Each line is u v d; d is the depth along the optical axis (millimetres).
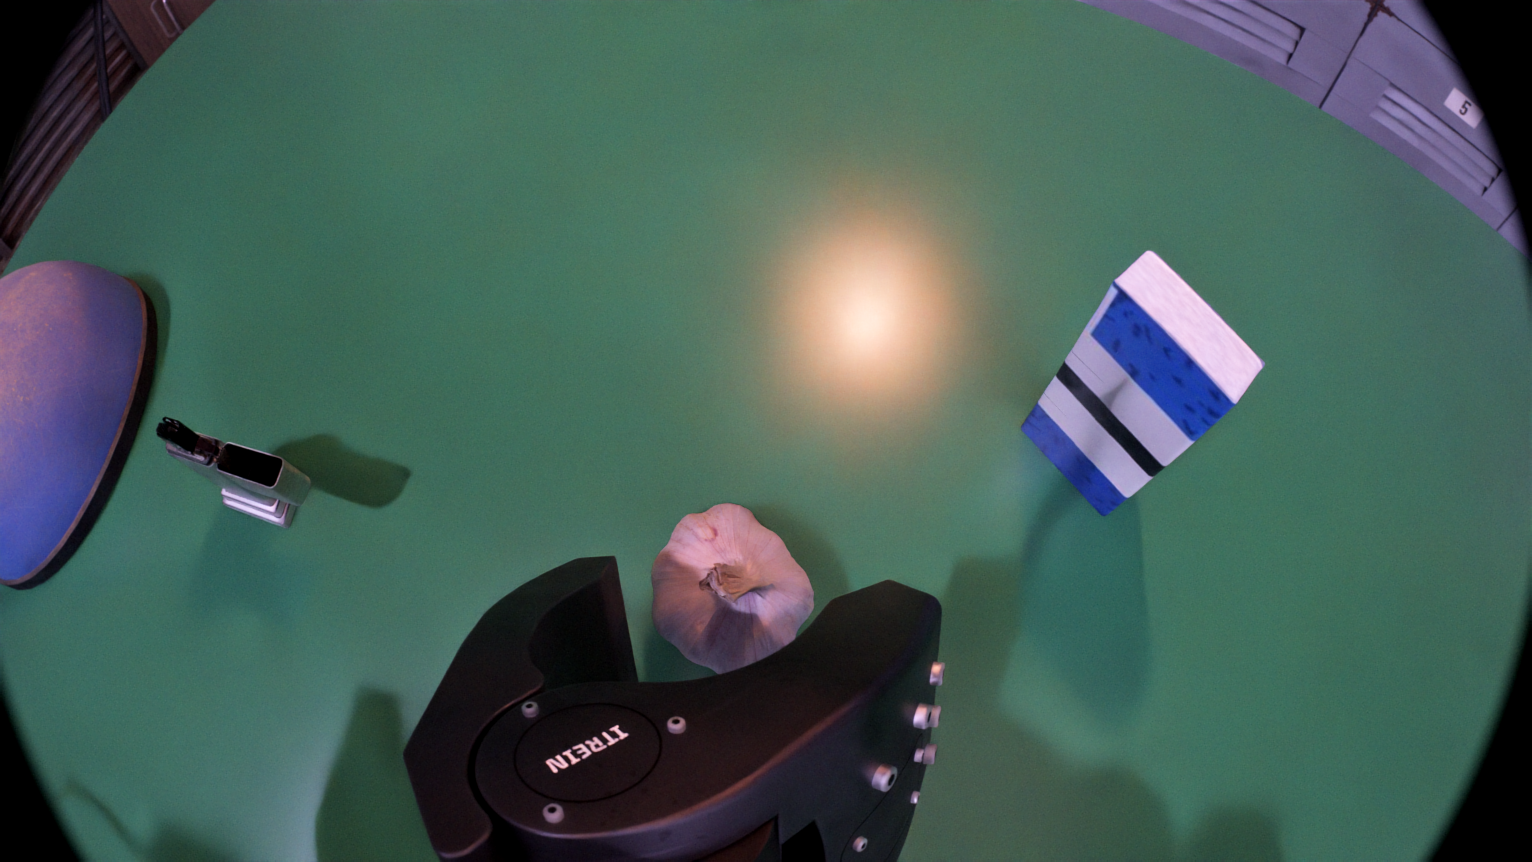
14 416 229
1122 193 348
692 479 290
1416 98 500
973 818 231
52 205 440
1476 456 272
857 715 124
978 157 359
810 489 286
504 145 377
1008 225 338
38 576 265
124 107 494
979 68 393
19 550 246
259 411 313
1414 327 311
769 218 343
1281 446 284
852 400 301
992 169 355
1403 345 305
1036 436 285
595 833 96
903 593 176
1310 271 327
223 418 312
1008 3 429
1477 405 286
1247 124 381
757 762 111
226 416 313
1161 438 216
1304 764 221
